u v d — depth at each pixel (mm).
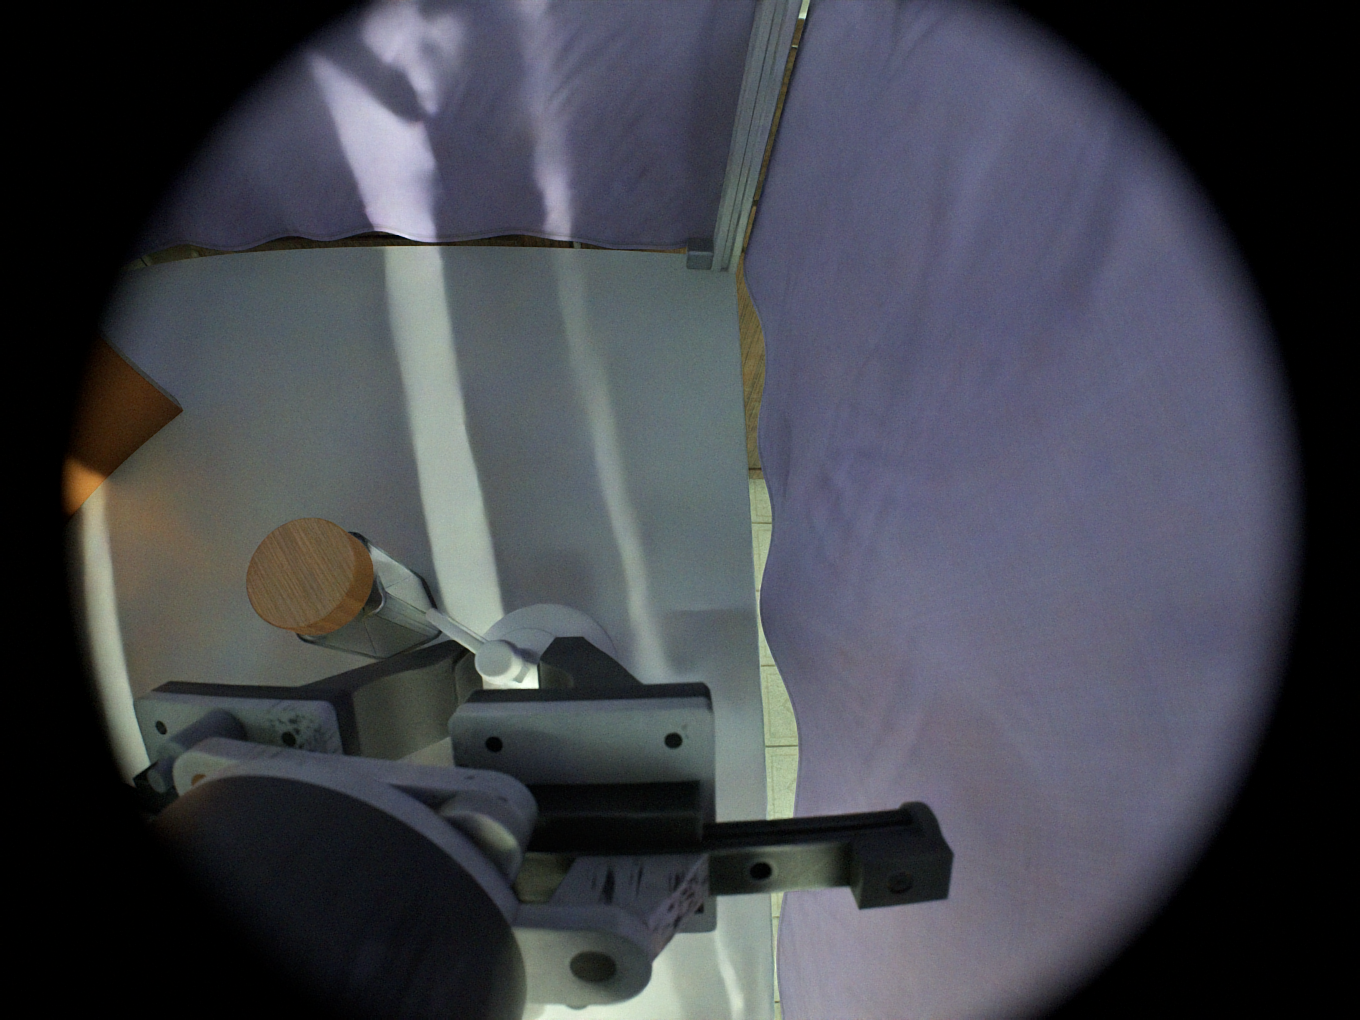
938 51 136
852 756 227
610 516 340
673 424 368
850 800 221
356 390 354
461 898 55
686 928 91
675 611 323
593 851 78
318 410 347
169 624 288
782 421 311
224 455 329
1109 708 97
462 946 51
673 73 291
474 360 371
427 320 379
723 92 309
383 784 61
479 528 329
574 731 85
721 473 358
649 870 74
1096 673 99
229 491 321
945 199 147
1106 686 97
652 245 418
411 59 273
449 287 391
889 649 181
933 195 152
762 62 267
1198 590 75
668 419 369
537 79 297
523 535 330
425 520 328
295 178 341
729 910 269
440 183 358
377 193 369
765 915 270
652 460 357
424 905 51
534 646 166
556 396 367
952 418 135
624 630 316
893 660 180
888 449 174
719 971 258
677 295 407
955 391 135
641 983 62
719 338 397
